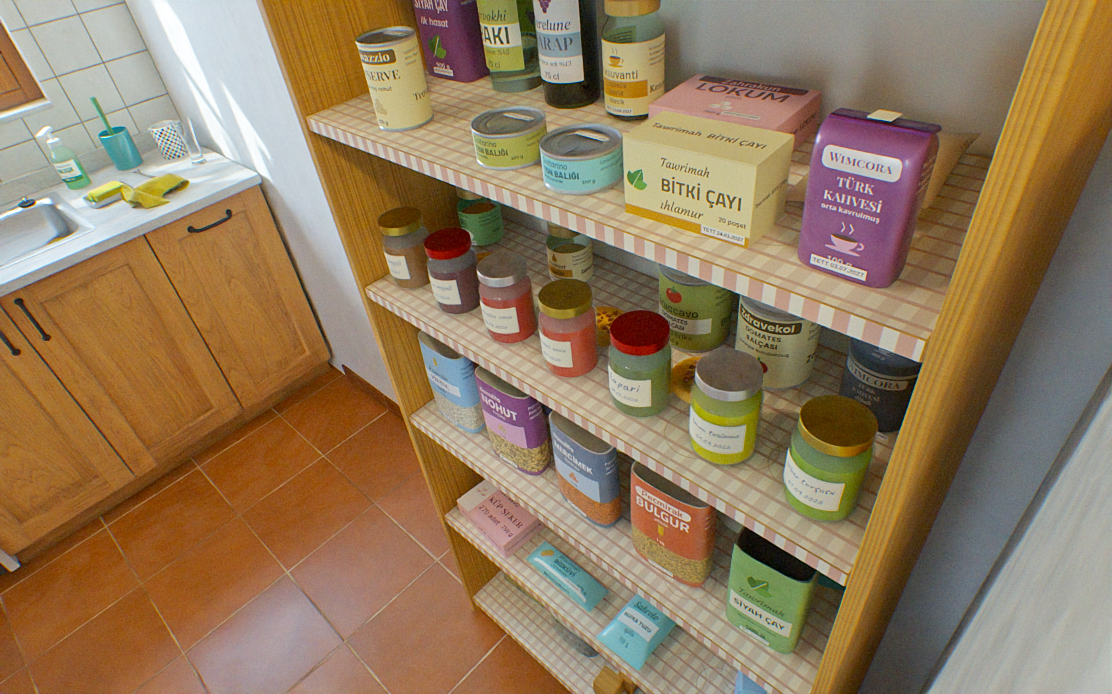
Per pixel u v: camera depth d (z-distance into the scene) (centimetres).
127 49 225.1
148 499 232.2
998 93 61.8
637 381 79.5
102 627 195.8
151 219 194.9
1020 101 34.8
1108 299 66.5
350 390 264.6
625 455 121.6
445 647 179.8
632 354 77.6
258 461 240.3
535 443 114.4
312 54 93.1
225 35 178.9
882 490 55.9
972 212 57.9
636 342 77.2
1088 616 13.2
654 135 58.9
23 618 201.1
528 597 179.6
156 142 226.3
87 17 214.1
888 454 76.1
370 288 114.5
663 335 77.6
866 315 49.0
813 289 52.0
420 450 142.6
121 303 201.1
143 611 198.4
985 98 62.8
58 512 211.8
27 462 199.5
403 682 173.9
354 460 235.6
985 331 49.7
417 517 213.7
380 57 81.0
